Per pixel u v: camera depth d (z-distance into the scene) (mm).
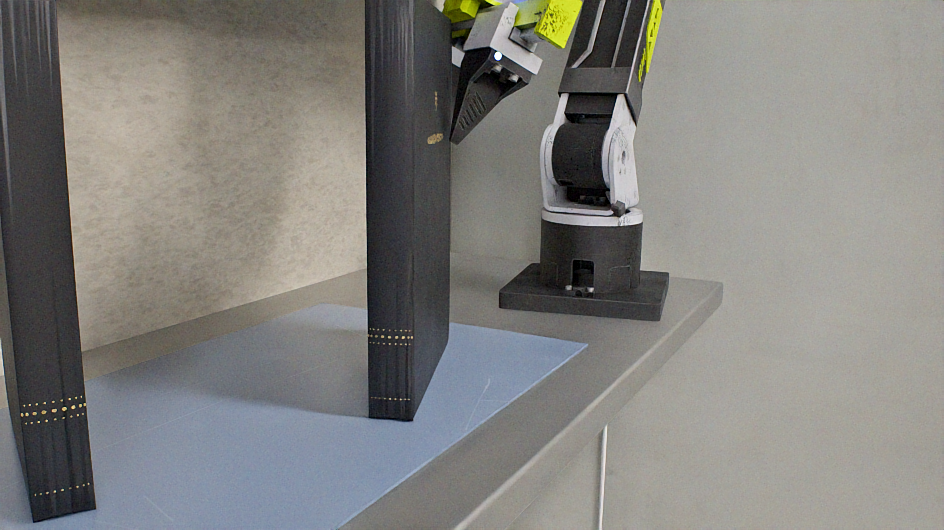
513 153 994
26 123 311
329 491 376
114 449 415
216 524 344
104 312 599
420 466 405
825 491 884
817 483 887
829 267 845
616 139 693
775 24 831
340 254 853
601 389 524
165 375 529
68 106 555
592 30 754
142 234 624
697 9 865
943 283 797
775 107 845
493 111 997
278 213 761
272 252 759
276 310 708
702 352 924
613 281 725
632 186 748
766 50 839
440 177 537
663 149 907
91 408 469
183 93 645
